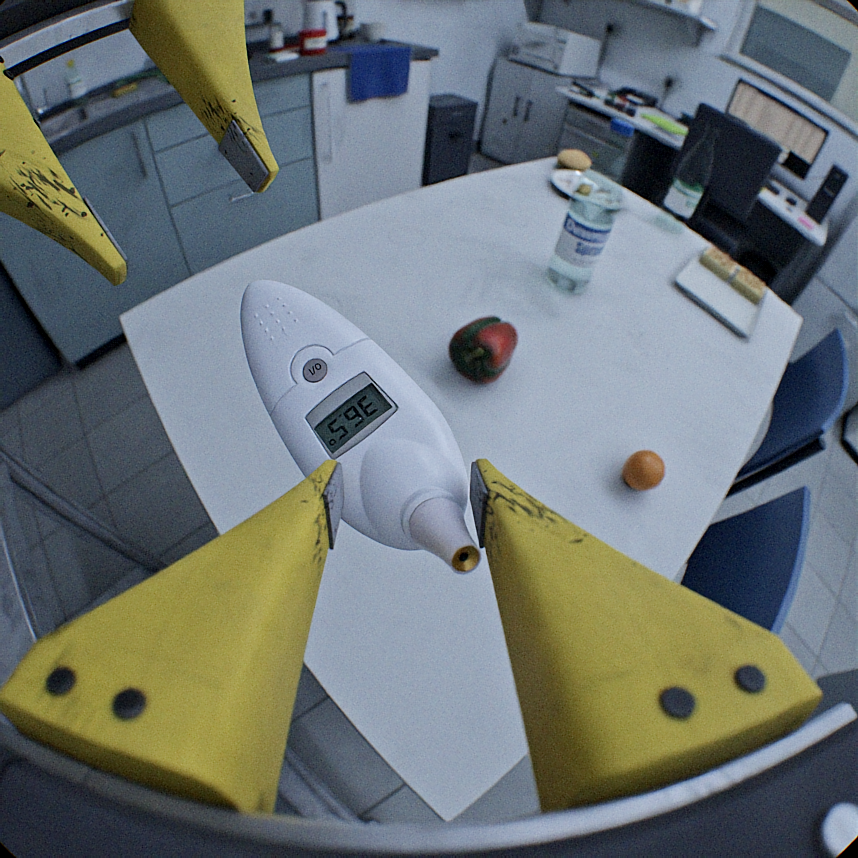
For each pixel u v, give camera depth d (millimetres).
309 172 1474
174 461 1222
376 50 1184
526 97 2121
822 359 628
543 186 895
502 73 2115
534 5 1891
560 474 475
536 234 758
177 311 572
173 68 88
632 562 64
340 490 110
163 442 1254
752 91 1267
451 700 336
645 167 1875
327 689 332
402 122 1555
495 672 353
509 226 764
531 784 811
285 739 52
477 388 533
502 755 308
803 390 651
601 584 58
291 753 728
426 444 122
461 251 698
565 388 547
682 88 1689
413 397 128
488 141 2557
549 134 2185
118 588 851
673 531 444
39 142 59
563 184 901
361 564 401
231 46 87
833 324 1406
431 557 411
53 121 889
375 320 585
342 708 324
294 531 76
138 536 1073
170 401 483
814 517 1289
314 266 645
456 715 328
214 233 1387
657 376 579
